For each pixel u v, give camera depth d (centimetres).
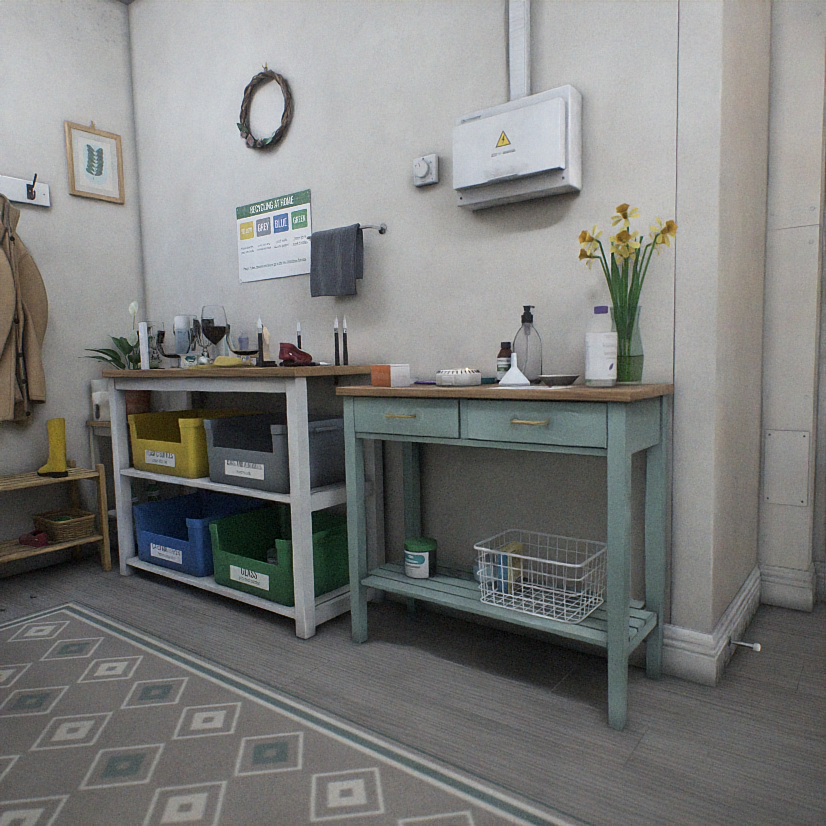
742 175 172.2
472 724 146.4
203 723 148.3
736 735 139.9
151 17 280.4
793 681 162.2
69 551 277.0
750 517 201.2
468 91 189.5
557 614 159.4
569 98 163.2
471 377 171.2
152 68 283.2
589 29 166.7
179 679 169.3
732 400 172.5
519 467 190.0
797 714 147.5
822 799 119.4
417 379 198.2
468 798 121.0
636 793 122.1
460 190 183.7
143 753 137.3
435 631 196.8
